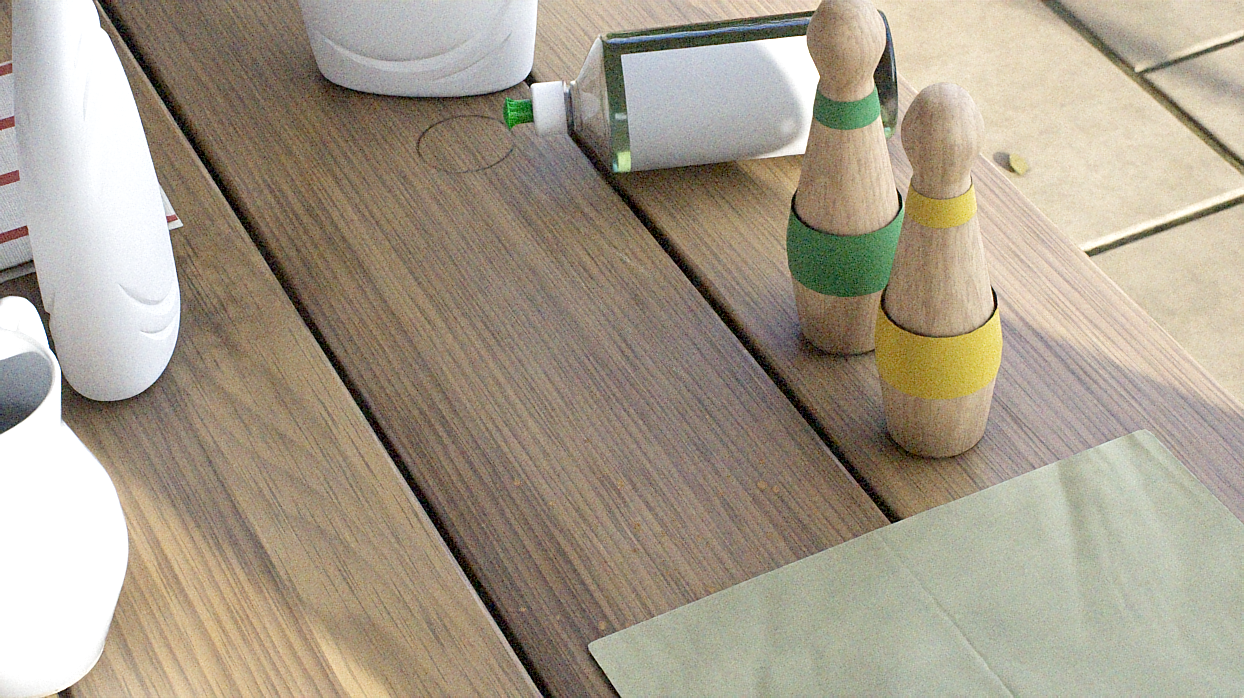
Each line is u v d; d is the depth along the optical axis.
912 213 1.434
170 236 1.714
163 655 1.438
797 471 1.519
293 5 1.909
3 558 1.340
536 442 1.549
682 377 1.585
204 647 1.441
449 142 1.775
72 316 1.542
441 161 1.760
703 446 1.539
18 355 1.370
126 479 1.544
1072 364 1.575
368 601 1.460
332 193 1.740
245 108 1.816
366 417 1.597
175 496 1.531
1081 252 1.653
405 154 1.768
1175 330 2.783
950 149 1.394
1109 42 3.179
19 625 1.358
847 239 1.530
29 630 1.362
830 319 1.570
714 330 1.616
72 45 1.490
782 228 1.687
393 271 1.675
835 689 1.391
